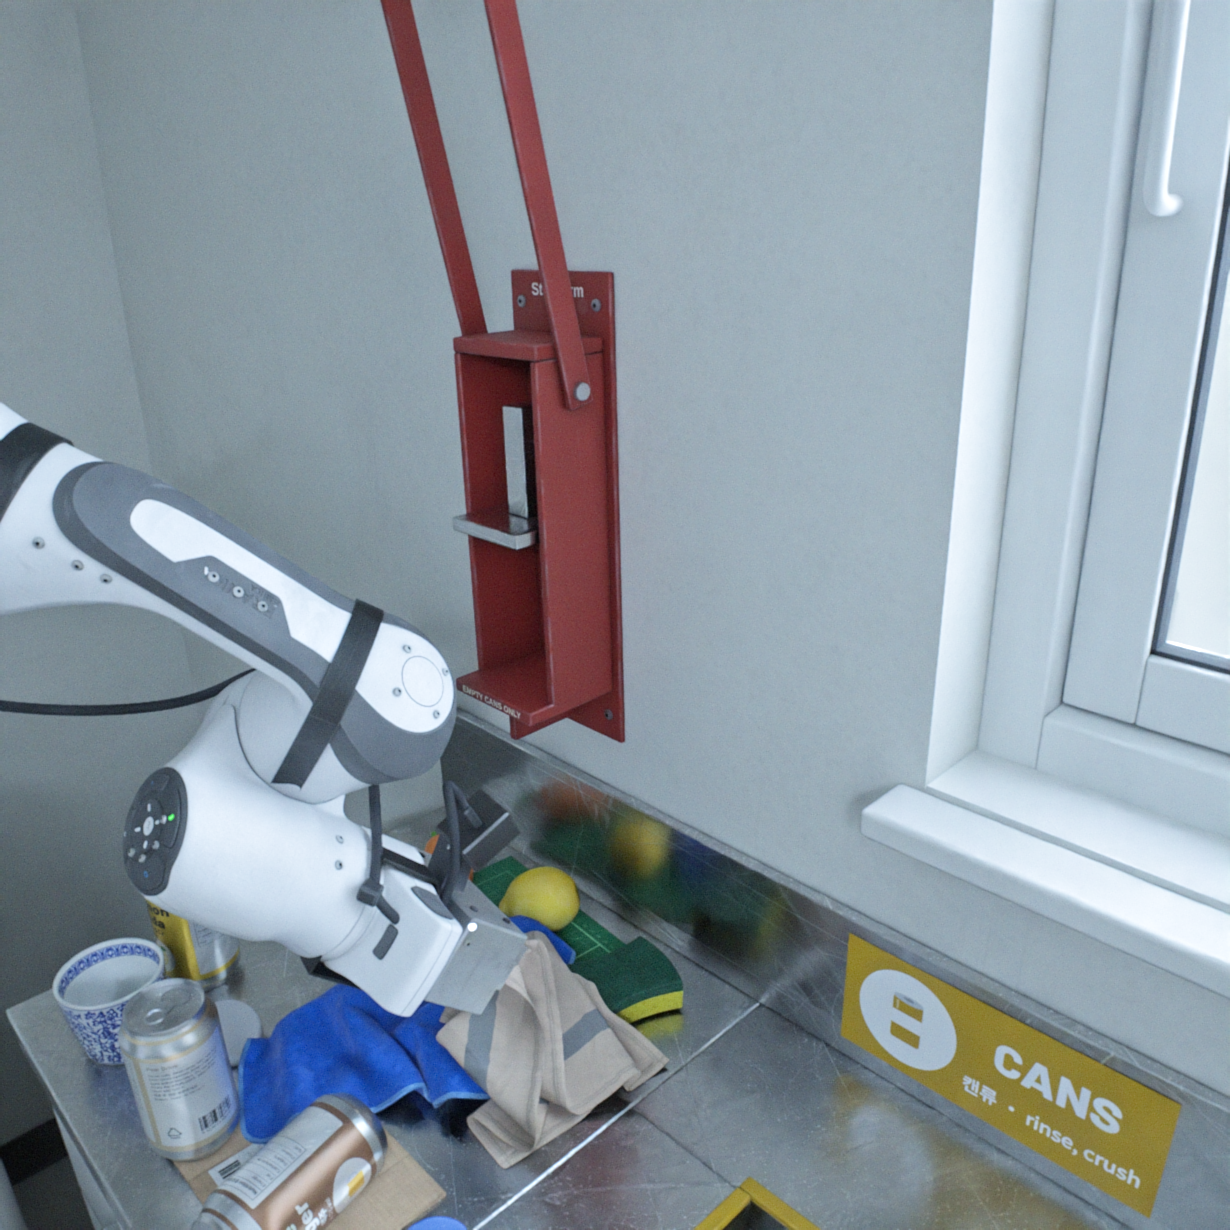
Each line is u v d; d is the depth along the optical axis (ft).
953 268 1.907
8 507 1.651
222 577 1.783
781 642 2.471
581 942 3.055
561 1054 2.461
